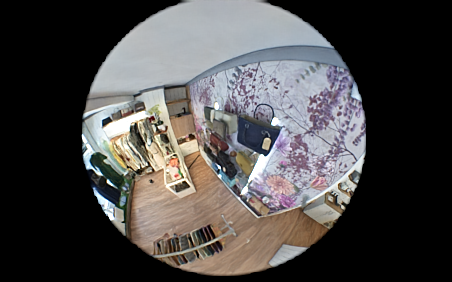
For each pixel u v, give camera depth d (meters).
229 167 1.013
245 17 0.101
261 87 0.535
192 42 0.270
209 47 0.355
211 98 1.195
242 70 0.593
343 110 0.139
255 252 0.521
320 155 0.308
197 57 0.493
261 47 0.309
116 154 1.082
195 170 2.551
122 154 1.229
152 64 0.383
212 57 0.525
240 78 0.651
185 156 3.115
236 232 0.994
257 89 0.570
